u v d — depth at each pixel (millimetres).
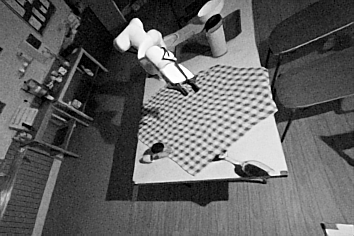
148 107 1354
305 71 1049
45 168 3022
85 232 2235
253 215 1273
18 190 2641
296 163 1231
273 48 1239
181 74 706
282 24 1270
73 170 2921
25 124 2562
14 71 2773
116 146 2532
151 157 1121
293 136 1305
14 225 2517
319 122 1246
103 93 3400
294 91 1037
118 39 855
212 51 1106
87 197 2469
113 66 3673
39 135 2503
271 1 1938
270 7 1914
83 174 2723
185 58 1325
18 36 2896
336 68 971
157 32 1021
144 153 1200
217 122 965
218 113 981
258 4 2027
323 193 1091
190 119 1083
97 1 4114
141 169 1162
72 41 3257
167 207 1734
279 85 1108
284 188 1219
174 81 701
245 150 820
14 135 2679
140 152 1224
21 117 2690
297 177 1197
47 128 3132
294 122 1336
